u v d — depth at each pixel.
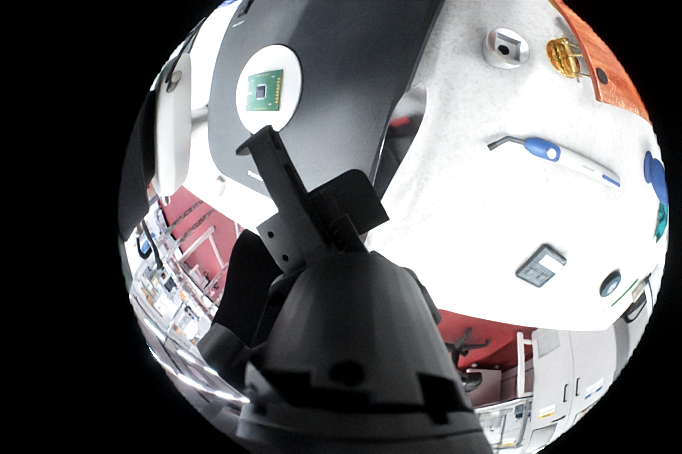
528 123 0.137
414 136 0.123
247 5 0.066
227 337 0.057
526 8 0.066
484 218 0.197
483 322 1.511
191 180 0.298
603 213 0.147
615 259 0.166
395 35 0.100
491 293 0.252
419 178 0.192
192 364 3.334
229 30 0.090
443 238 0.221
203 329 1.078
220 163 0.201
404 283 0.066
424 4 0.080
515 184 0.170
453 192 0.191
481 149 0.162
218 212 1.629
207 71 0.151
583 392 0.388
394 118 0.118
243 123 0.160
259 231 0.078
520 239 0.198
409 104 0.113
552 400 0.640
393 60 0.112
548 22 0.065
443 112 0.154
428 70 0.136
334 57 0.117
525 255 0.207
